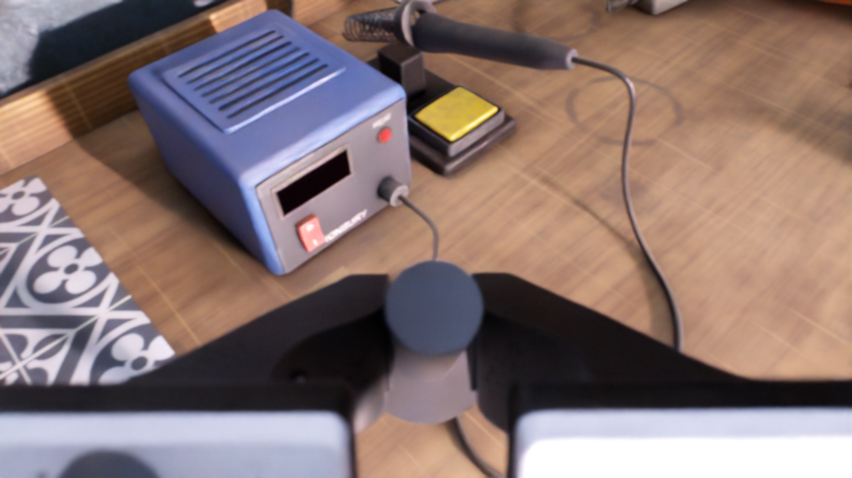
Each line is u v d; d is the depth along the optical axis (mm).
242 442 52
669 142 470
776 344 353
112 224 437
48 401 58
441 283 102
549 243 409
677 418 54
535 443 52
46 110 472
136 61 500
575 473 53
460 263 401
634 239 408
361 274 127
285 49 398
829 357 347
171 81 380
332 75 379
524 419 55
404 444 324
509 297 112
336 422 55
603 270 393
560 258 400
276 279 399
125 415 56
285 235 365
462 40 402
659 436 52
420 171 460
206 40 413
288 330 97
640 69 532
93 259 415
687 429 53
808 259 392
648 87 515
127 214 443
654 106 499
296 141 342
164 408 57
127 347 368
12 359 366
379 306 108
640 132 478
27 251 422
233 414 56
